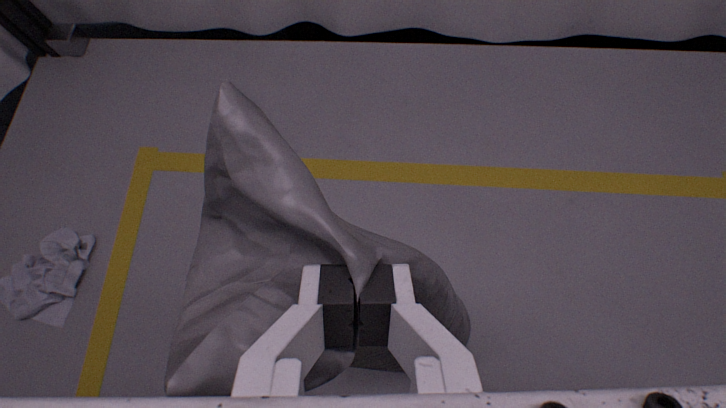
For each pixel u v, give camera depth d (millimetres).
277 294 129
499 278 503
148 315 511
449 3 579
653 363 461
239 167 124
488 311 491
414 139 575
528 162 553
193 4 615
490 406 77
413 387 93
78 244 542
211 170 136
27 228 561
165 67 642
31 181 586
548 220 525
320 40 802
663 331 472
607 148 554
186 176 575
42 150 603
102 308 517
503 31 601
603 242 511
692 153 545
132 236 548
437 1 584
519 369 467
